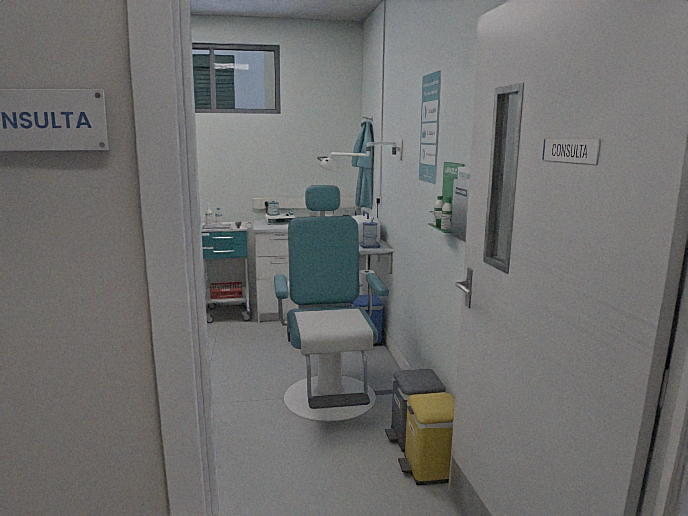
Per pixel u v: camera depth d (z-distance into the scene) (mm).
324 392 3085
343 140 4688
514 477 1714
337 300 3246
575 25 1308
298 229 3174
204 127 4452
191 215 783
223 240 4217
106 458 844
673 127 1020
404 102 3296
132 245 771
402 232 3445
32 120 692
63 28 686
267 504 2216
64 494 846
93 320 787
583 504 1349
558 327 1444
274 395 3172
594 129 1259
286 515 2152
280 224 4434
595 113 1252
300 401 3068
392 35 3529
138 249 774
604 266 1245
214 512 913
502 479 1799
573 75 1329
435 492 2303
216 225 4343
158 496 877
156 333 796
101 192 745
